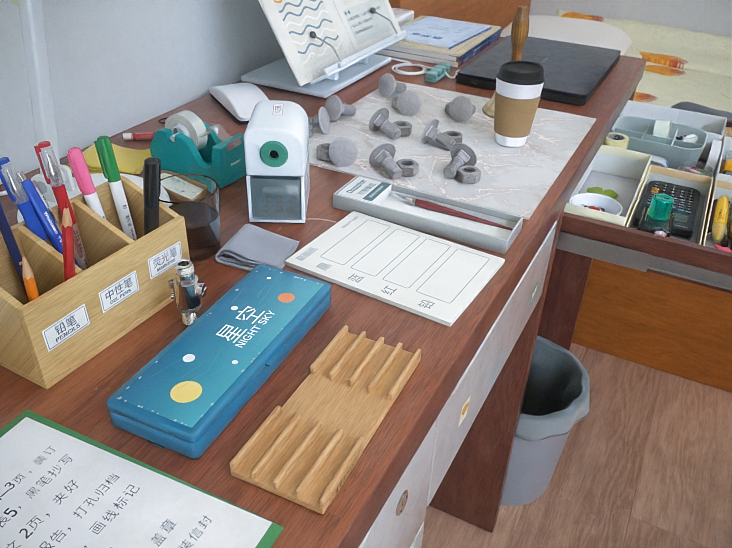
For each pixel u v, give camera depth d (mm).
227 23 1123
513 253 717
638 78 1318
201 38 1077
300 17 1063
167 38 1011
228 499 444
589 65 1244
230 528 424
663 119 1339
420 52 1293
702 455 1481
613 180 1146
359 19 1198
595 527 1318
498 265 686
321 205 793
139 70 979
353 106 1025
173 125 830
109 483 450
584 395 1259
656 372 1707
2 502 435
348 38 1159
